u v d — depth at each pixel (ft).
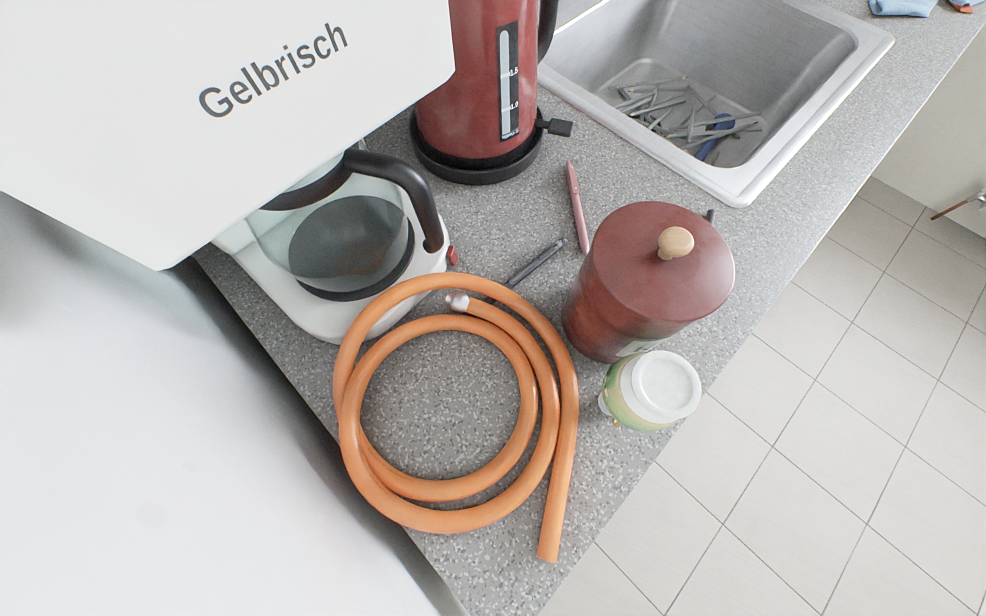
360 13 0.476
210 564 0.479
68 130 0.343
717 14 2.196
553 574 0.909
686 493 3.639
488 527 0.949
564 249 1.302
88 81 0.333
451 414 1.065
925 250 4.853
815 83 2.024
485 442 1.034
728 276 0.771
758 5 2.041
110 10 0.316
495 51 1.016
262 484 0.706
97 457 0.463
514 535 0.942
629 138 1.518
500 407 1.074
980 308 4.510
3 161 0.325
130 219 0.428
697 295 0.748
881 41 1.810
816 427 3.911
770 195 1.413
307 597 0.576
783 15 1.994
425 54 0.594
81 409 0.498
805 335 4.341
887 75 1.716
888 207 5.145
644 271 0.766
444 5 0.563
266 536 0.606
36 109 0.320
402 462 1.011
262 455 0.786
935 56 1.779
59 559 0.349
